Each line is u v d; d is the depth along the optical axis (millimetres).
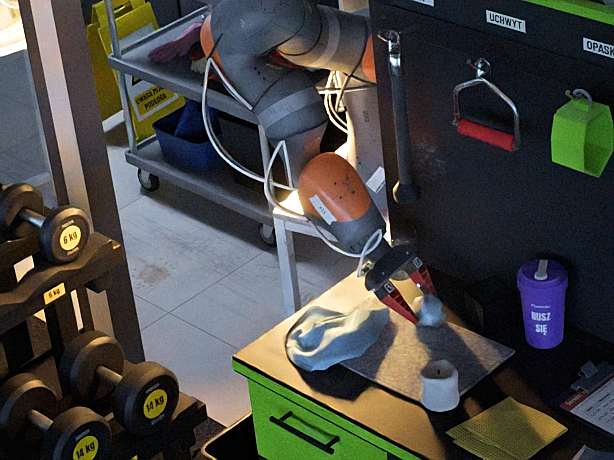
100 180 4336
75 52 4168
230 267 5195
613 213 2987
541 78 2992
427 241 3420
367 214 3239
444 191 3318
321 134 3324
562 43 2920
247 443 3839
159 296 5099
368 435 3002
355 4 4852
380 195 3702
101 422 3683
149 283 5172
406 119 3210
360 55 3505
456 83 3168
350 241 3242
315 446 3196
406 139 3226
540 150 3067
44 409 3837
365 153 3697
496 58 3004
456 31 3103
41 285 3768
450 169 3278
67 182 4256
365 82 3556
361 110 3680
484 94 3121
